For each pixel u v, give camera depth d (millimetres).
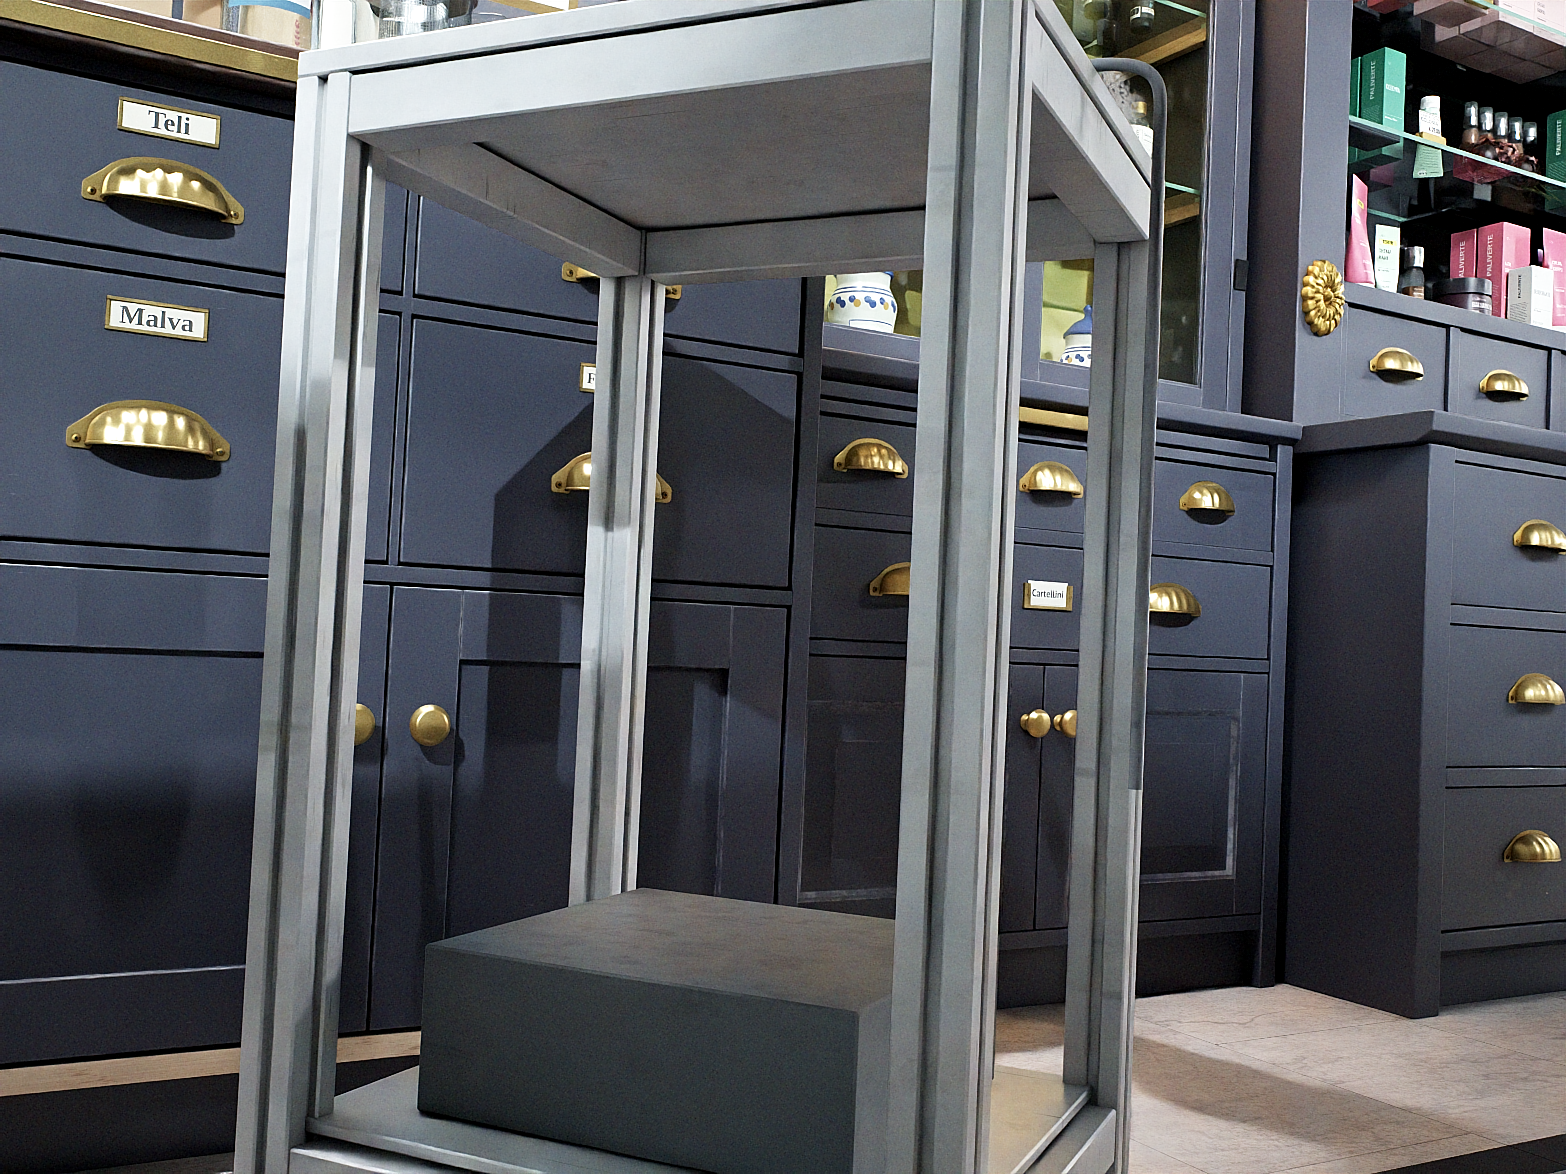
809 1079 796
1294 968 2055
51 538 1126
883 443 1732
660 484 1376
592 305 1346
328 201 884
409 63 868
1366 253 2304
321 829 880
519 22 833
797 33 762
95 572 1140
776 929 1000
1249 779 2026
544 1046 866
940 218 723
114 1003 1145
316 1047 885
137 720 1162
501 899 1307
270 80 1180
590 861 1197
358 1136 864
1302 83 2135
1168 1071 1605
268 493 1204
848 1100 786
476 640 1290
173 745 1174
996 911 729
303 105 896
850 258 1125
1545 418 2429
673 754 1392
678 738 1394
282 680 881
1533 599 2040
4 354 1111
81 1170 1178
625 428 1197
